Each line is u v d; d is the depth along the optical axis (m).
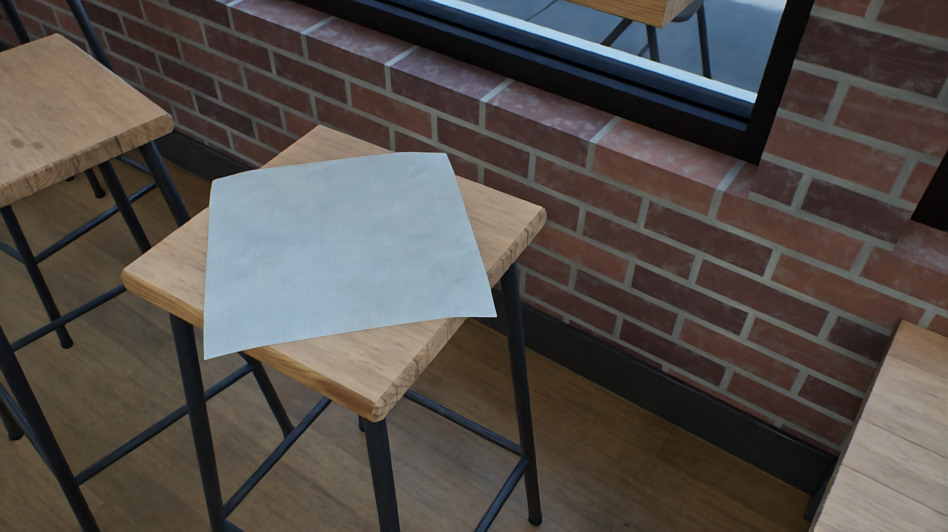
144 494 1.377
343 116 1.556
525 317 1.567
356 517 1.346
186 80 1.836
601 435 1.469
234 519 1.342
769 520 1.343
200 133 1.945
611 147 1.206
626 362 1.462
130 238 1.879
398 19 1.434
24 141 0.919
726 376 1.343
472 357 1.608
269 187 0.853
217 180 0.871
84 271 1.794
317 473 1.409
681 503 1.366
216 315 0.713
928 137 0.913
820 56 0.933
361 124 1.537
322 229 0.801
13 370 0.991
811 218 1.067
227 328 0.702
